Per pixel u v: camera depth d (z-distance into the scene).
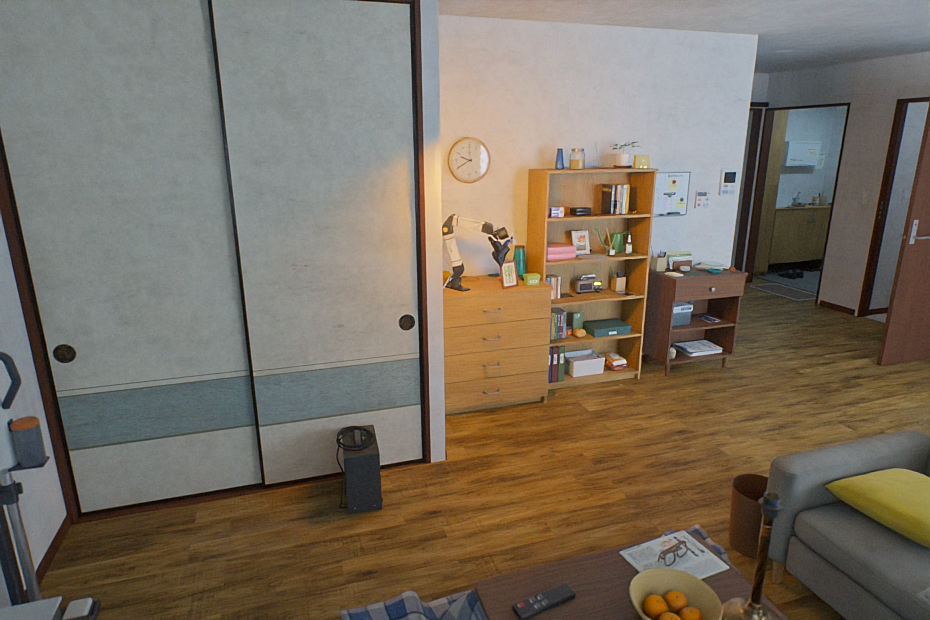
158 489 2.791
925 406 3.814
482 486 2.944
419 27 2.569
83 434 2.623
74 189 2.370
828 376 4.305
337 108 2.575
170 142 2.433
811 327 5.439
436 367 3.028
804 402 3.878
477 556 2.447
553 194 3.968
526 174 3.893
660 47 3.956
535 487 2.934
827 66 5.847
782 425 3.566
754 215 6.927
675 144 4.185
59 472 2.583
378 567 2.386
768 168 7.100
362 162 2.668
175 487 2.814
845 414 3.706
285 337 2.765
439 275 2.902
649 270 4.339
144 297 2.555
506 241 3.559
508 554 2.458
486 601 1.696
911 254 4.268
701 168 4.305
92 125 2.333
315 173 2.617
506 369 3.703
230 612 2.159
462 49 3.557
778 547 2.195
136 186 2.436
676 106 4.109
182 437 2.763
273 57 2.446
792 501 2.131
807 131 7.591
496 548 2.495
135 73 2.333
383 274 2.834
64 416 2.579
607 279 4.276
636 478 3.010
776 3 3.215
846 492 2.063
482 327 3.574
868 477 2.093
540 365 3.774
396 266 2.843
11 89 2.224
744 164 6.986
